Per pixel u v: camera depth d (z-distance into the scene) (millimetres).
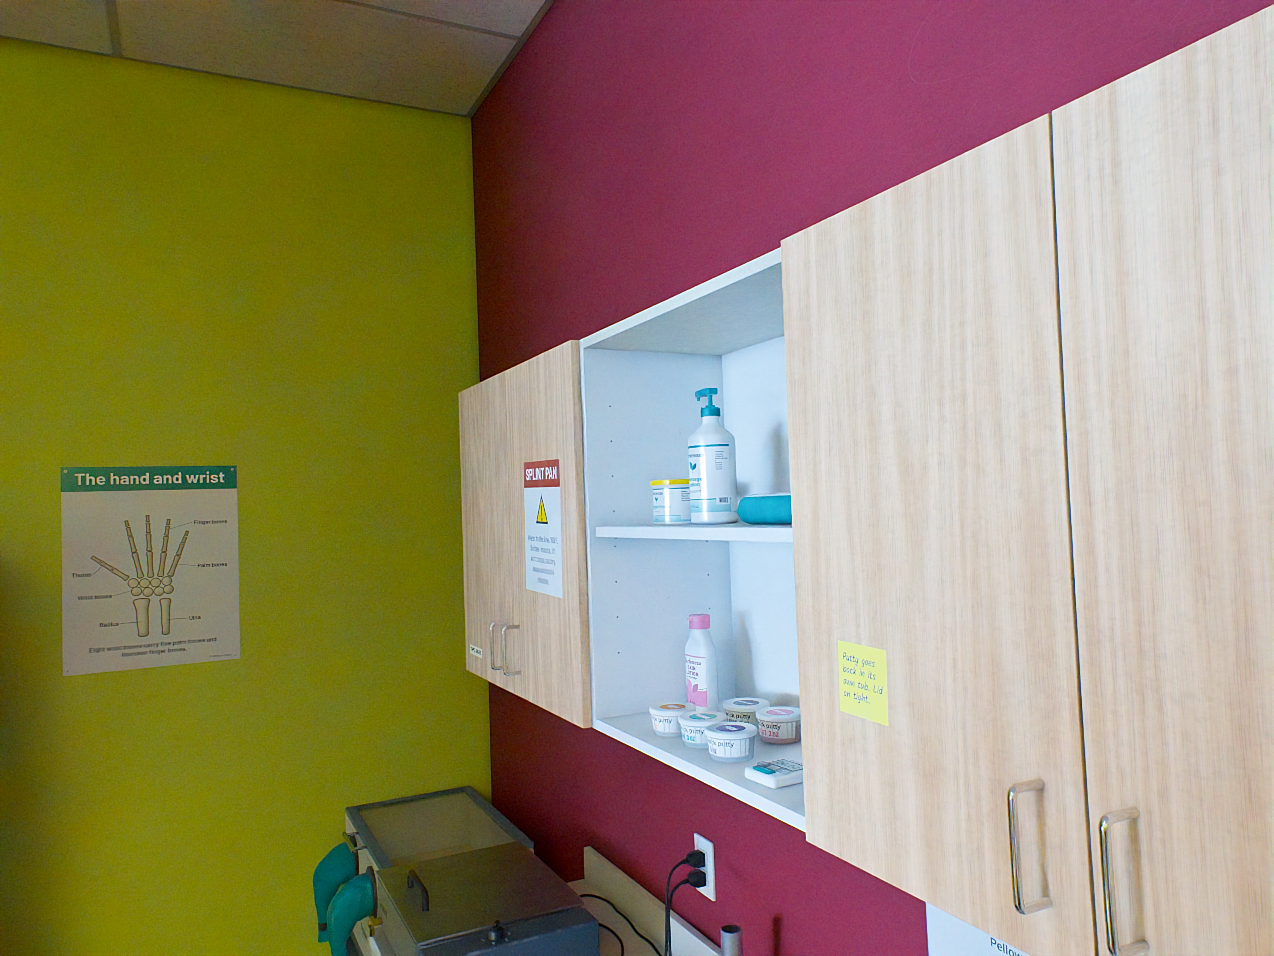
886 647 940
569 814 2584
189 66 2884
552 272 2636
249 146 2985
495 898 1996
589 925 1881
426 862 2218
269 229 2999
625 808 2258
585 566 1668
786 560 1626
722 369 1805
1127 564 702
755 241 1716
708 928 1911
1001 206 802
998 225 805
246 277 2961
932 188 874
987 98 1229
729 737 1336
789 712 1463
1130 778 704
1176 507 668
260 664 2923
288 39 2738
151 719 2785
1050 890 770
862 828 978
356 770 3036
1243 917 634
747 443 1730
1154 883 690
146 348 2827
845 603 996
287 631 2962
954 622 857
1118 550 709
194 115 2919
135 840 2754
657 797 2106
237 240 2955
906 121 1362
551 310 2648
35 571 2676
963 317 842
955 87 1278
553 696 1779
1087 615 733
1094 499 726
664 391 1746
